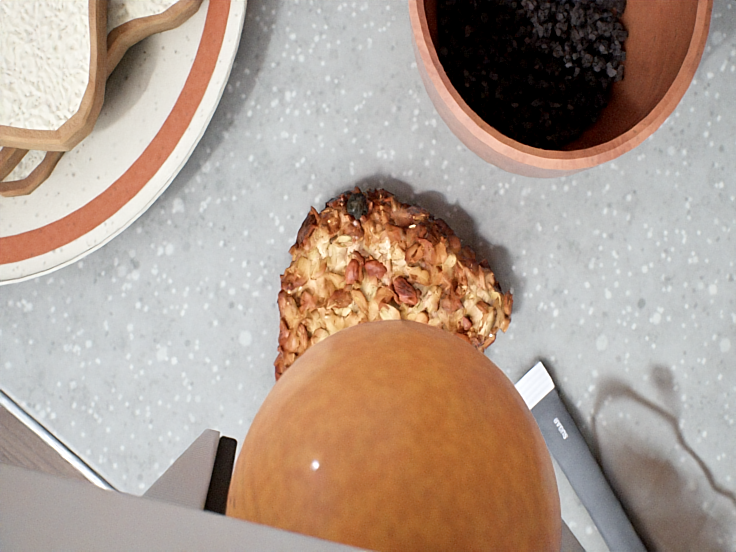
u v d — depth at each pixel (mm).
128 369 359
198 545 57
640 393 361
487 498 90
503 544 90
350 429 91
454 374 96
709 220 365
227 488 110
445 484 89
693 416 361
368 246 344
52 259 341
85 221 342
